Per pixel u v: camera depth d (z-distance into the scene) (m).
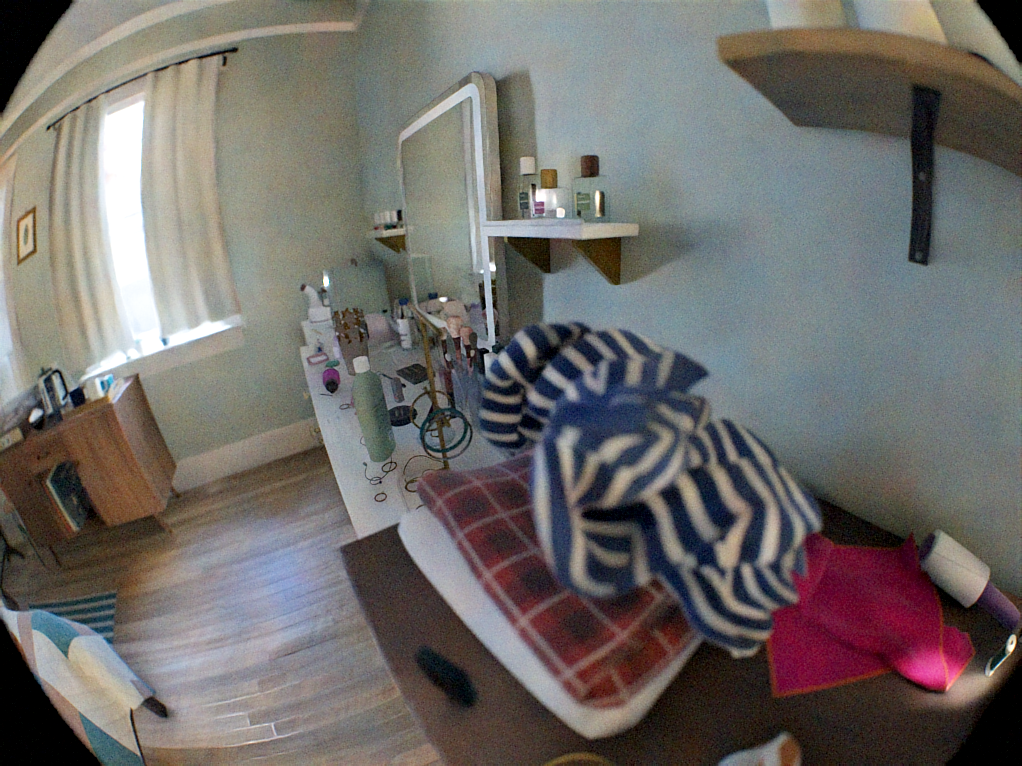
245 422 1.685
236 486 1.592
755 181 0.352
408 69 0.971
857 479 0.326
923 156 0.177
